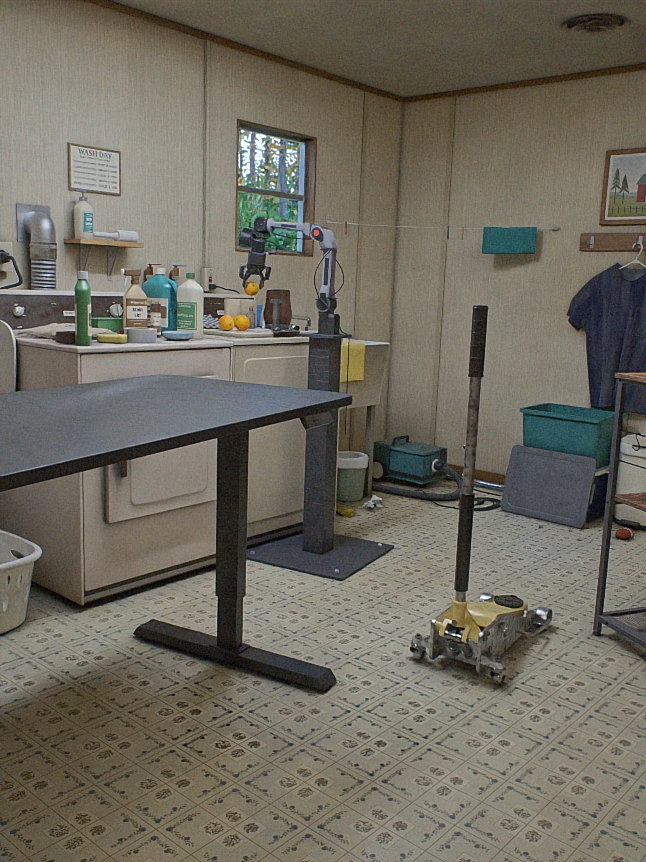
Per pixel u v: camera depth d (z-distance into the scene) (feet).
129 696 7.573
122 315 11.522
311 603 9.915
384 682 8.021
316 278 15.649
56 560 9.632
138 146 12.282
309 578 10.746
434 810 6.100
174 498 10.077
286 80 14.332
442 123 16.303
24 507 9.984
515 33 12.312
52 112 11.192
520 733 7.201
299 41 13.135
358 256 16.459
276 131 14.416
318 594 10.209
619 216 14.185
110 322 10.807
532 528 13.393
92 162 11.723
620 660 8.709
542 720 7.433
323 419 7.030
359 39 12.903
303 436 12.157
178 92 12.680
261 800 6.138
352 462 14.381
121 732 6.975
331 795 6.229
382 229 16.942
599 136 14.312
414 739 7.038
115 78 11.834
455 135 16.144
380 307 17.273
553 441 13.991
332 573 10.846
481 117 15.737
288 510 12.146
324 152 15.312
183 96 12.760
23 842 5.600
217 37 13.014
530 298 15.491
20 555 10.181
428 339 17.087
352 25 12.219
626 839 5.868
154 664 8.211
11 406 6.250
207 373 10.287
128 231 12.052
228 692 7.712
